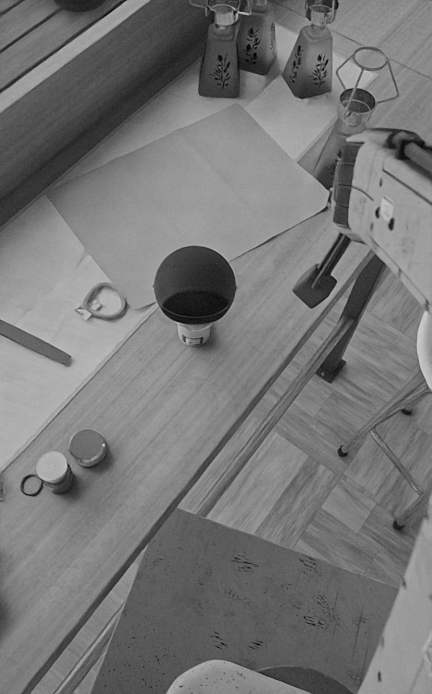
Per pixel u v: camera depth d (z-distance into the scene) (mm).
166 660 612
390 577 1442
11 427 641
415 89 895
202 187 796
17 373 669
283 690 441
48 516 601
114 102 854
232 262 745
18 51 1321
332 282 505
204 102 868
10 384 662
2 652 546
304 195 794
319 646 621
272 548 664
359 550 1469
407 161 289
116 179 797
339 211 357
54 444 634
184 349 689
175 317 632
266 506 1510
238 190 794
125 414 652
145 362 680
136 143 829
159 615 630
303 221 777
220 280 586
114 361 680
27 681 536
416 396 1442
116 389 664
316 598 642
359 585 649
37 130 760
